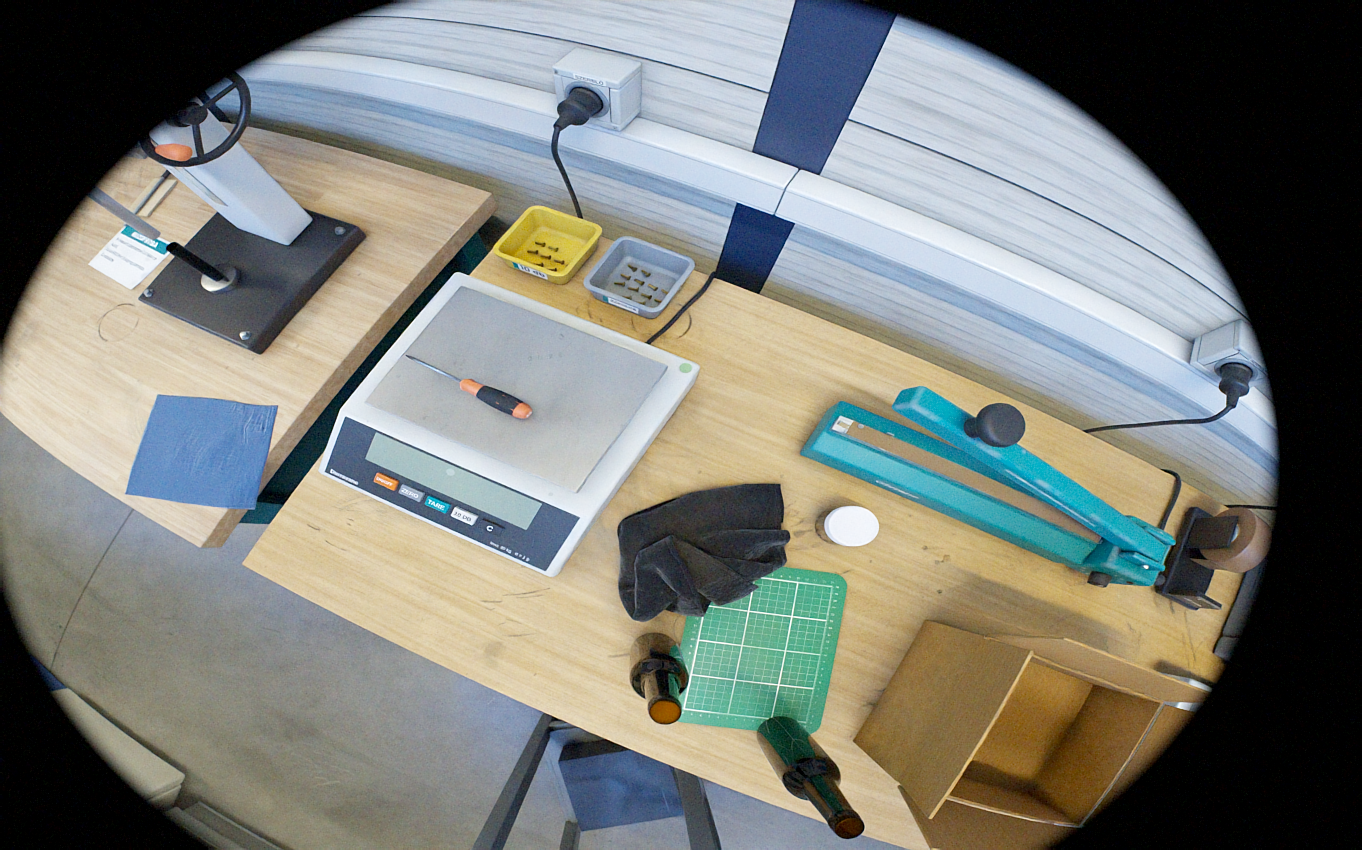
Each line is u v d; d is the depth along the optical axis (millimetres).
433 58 574
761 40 406
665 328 687
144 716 1419
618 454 585
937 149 450
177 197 732
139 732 1408
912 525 649
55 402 669
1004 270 527
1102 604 627
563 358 589
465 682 1446
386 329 715
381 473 608
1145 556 534
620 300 659
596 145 599
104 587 1495
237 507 643
